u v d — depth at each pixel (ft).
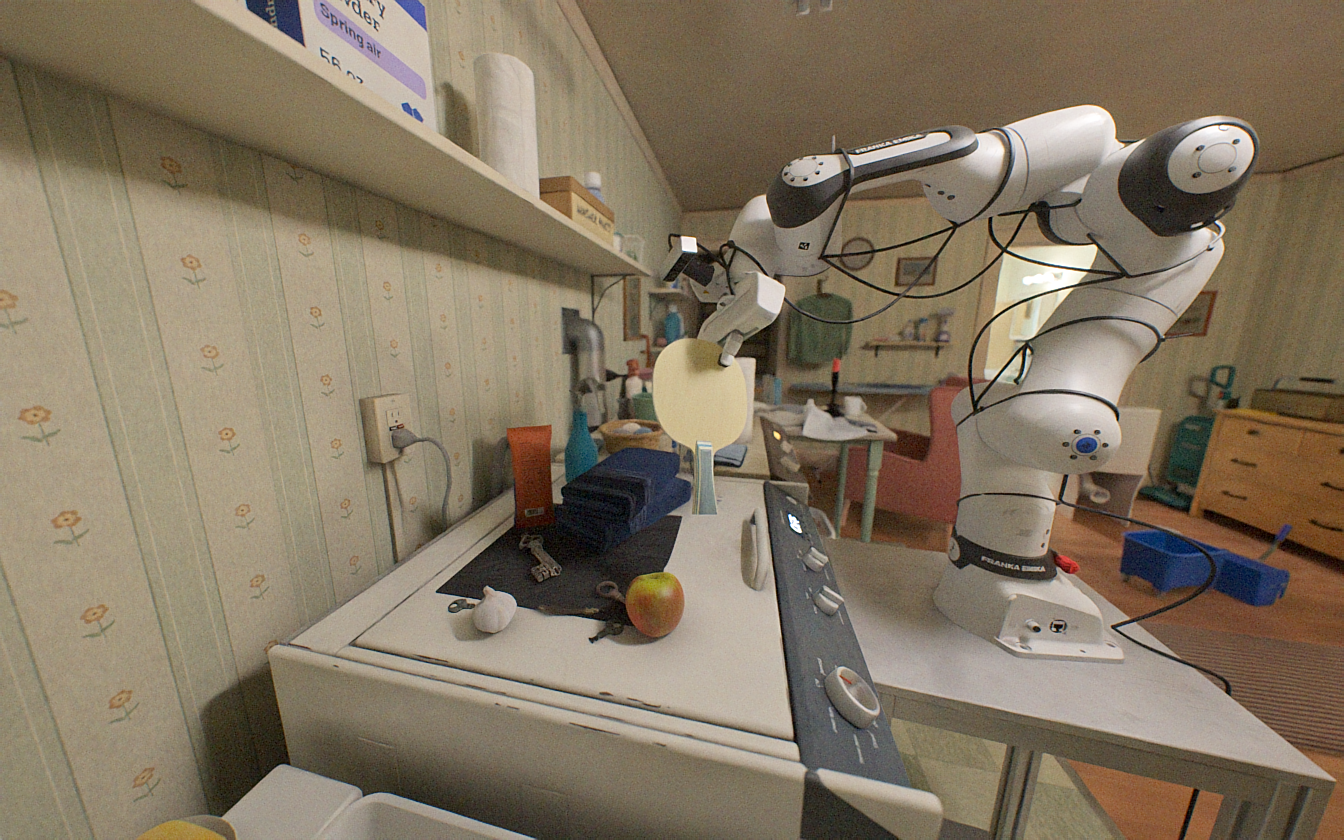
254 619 1.735
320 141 1.575
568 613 1.664
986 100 6.244
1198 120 1.389
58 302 1.205
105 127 1.279
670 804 1.188
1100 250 1.722
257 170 1.677
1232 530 8.652
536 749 1.270
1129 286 1.638
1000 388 1.977
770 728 1.197
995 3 4.400
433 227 2.628
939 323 11.027
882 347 11.456
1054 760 4.003
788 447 4.324
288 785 1.333
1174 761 1.476
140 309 1.370
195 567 1.538
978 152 1.635
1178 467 9.911
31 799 1.196
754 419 5.431
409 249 2.448
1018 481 1.943
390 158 1.729
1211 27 4.744
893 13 4.540
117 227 1.312
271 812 1.258
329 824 1.227
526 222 2.742
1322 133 7.269
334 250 2.004
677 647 1.500
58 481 1.219
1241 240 9.337
